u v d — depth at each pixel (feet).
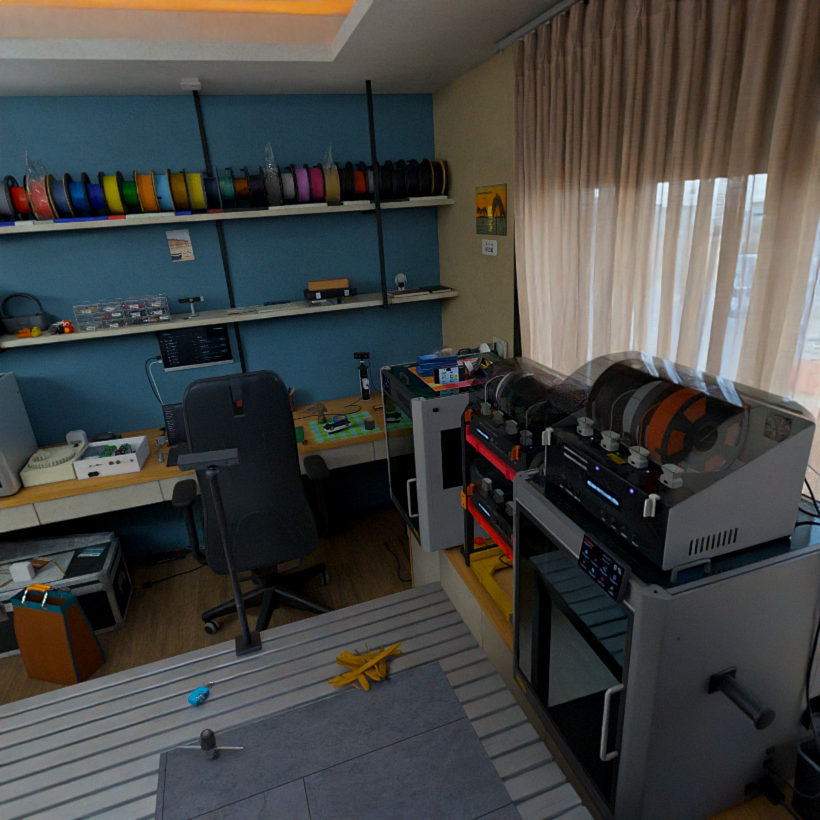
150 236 8.972
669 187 4.502
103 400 9.542
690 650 3.059
